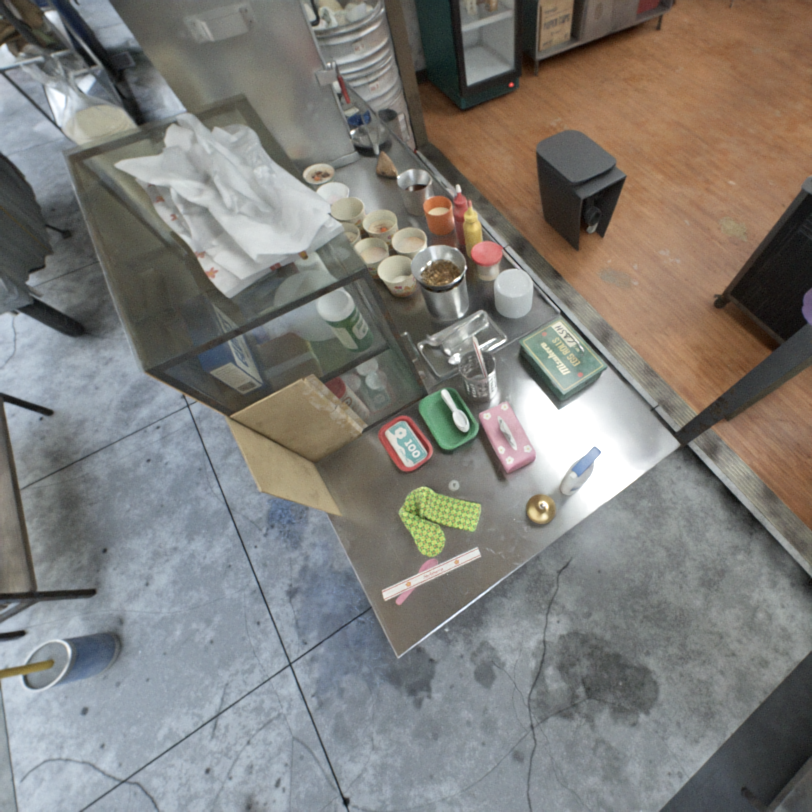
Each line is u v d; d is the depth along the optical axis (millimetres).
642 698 1423
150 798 1295
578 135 2126
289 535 1647
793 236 1614
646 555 1628
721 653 1484
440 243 1287
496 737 1371
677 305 2179
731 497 1733
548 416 1031
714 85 3104
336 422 882
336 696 1416
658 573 1599
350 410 891
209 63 1050
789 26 3515
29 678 1288
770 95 3053
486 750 1356
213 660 1458
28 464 1764
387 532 904
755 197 2558
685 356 2039
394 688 1428
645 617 1532
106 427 1842
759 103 3006
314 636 1494
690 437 1703
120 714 1388
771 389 1553
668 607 1547
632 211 2492
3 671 1179
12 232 1809
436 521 907
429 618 831
